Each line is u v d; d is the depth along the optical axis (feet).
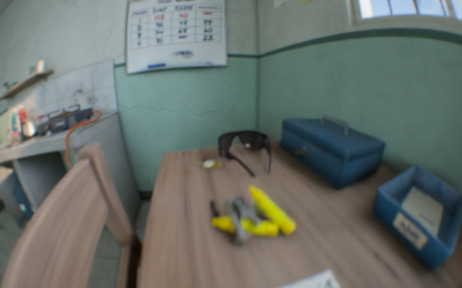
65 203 0.371
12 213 1.533
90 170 0.605
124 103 3.403
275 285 0.443
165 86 3.544
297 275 0.468
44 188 2.303
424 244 0.290
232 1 3.081
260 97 4.088
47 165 2.564
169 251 0.584
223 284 0.458
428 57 0.520
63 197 0.368
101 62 2.824
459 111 0.343
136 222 3.568
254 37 3.586
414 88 0.773
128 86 3.289
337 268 0.454
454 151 0.433
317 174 1.129
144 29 2.846
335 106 1.844
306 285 0.417
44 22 1.521
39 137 1.780
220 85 3.868
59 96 2.678
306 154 1.233
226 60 3.621
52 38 1.944
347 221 0.680
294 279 0.454
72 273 0.259
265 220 0.765
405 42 0.697
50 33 1.833
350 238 0.577
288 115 2.983
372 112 1.315
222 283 0.462
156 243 0.615
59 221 0.309
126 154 3.798
